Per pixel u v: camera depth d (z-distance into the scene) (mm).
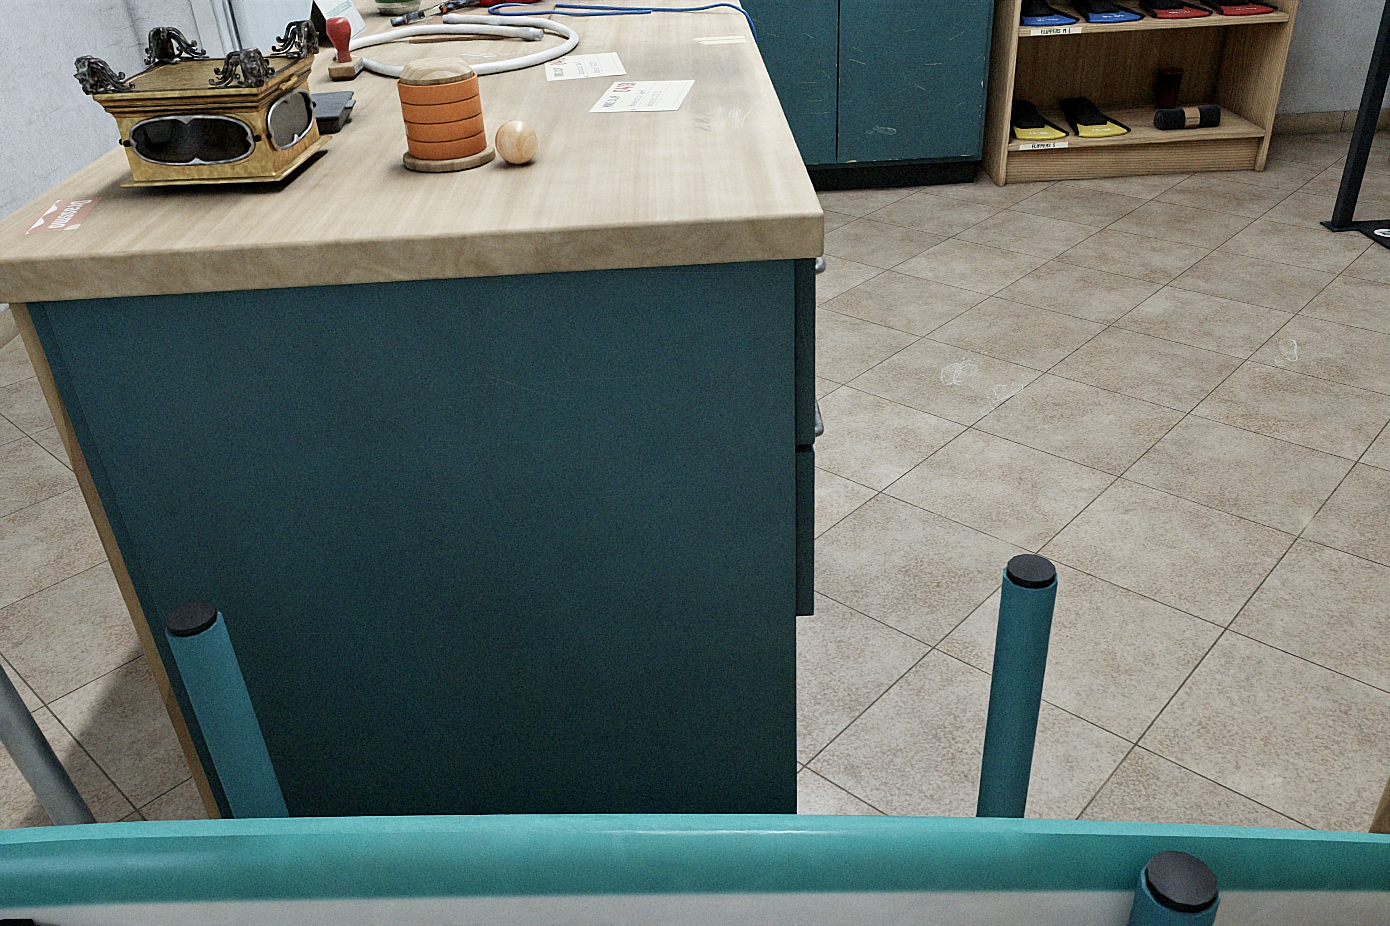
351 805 1069
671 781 1065
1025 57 3980
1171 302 2886
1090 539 2004
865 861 544
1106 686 1678
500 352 833
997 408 2442
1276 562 1920
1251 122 3808
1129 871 555
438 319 818
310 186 890
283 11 4399
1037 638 754
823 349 2745
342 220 810
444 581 938
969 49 3550
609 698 1009
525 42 1397
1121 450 2264
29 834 538
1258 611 1810
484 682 996
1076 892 560
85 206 870
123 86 839
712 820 550
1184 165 3800
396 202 842
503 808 1077
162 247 777
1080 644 1762
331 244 776
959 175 3825
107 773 1624
